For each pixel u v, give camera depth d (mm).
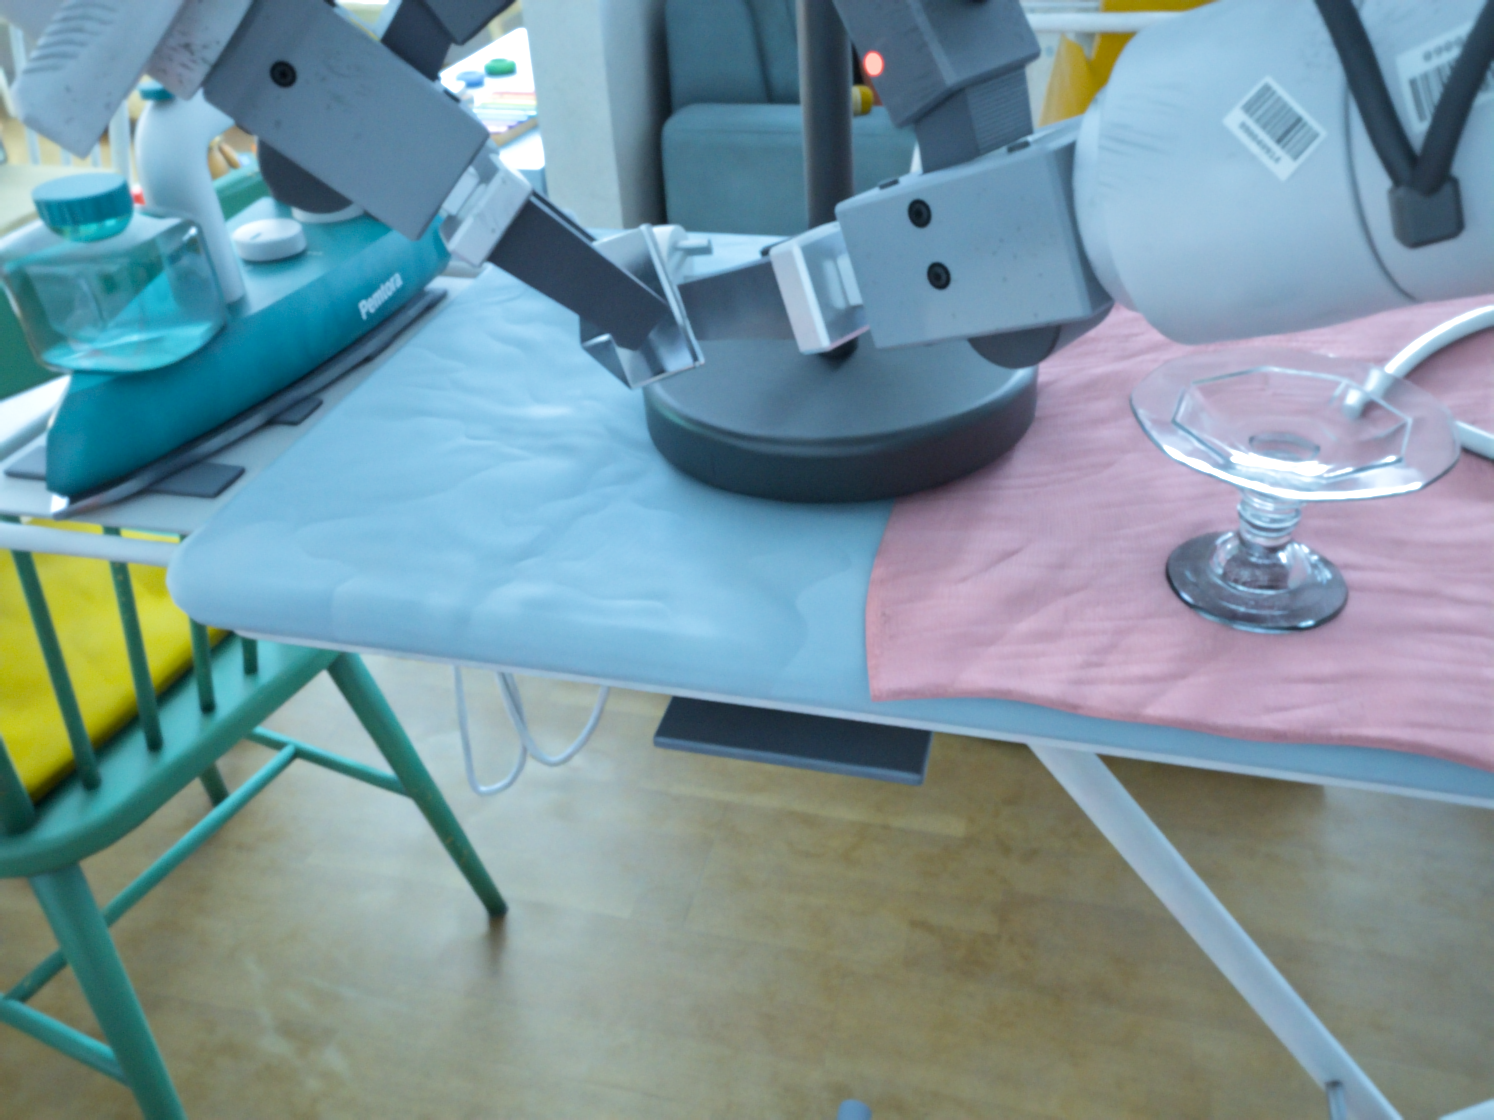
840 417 467
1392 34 234
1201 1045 1258
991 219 304
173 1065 1297
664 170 1970
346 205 389
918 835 1501
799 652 404
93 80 303
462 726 1037
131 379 526
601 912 1428
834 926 1397
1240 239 260
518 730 992
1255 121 250
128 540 502
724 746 450
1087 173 288
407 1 371
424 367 591
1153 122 266
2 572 1198
